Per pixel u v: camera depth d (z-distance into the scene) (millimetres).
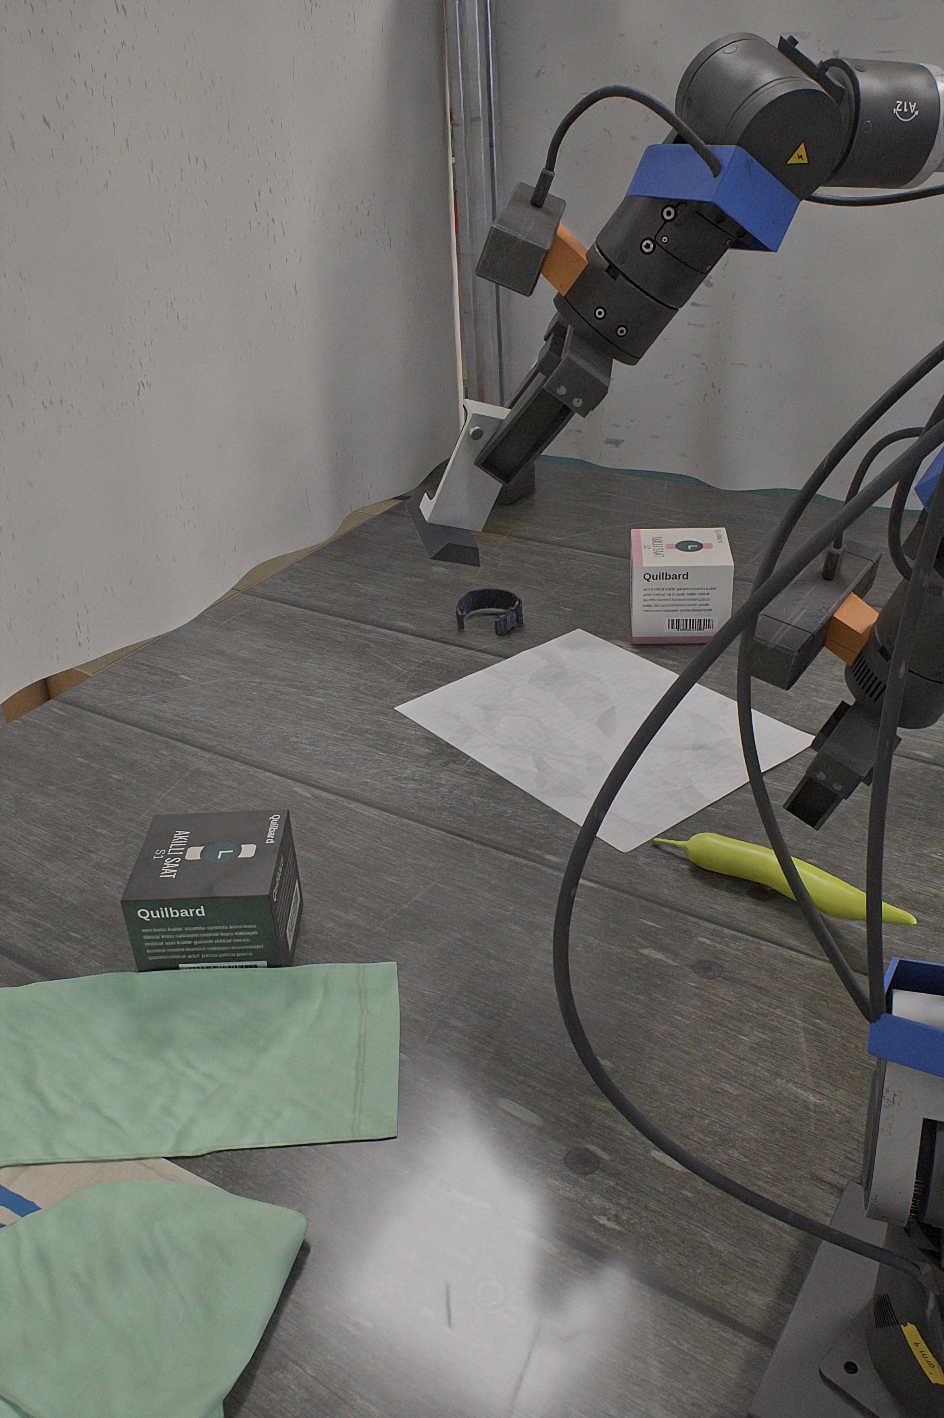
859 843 844
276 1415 522
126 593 1156
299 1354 546
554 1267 576
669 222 599
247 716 1045
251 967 735
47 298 1013
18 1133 660
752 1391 520
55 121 972
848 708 668
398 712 1037
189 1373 529
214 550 1242
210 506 1225
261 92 1152
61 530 1088
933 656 613
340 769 964
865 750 633
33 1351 535
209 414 1203
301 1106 666
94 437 1082
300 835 890
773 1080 666
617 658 1097
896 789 898
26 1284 558
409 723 1020
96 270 1034
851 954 749
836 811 878
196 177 1128
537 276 589
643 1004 722
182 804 934
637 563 1086
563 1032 706
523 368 1551
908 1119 418
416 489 3755
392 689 1072
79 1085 688
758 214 580
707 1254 577
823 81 570
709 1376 526
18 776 982
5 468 1035
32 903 838
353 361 1385
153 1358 536
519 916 797
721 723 991
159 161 1078
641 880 823
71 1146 650
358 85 1268
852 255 1285
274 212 1202
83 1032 725
